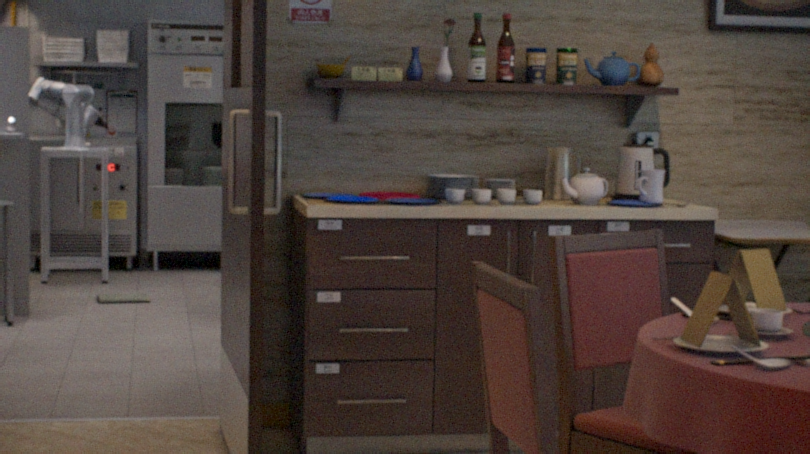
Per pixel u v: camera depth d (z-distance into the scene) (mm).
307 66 5414
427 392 5065
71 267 9484
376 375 5027
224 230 5229
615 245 3909
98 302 8675
